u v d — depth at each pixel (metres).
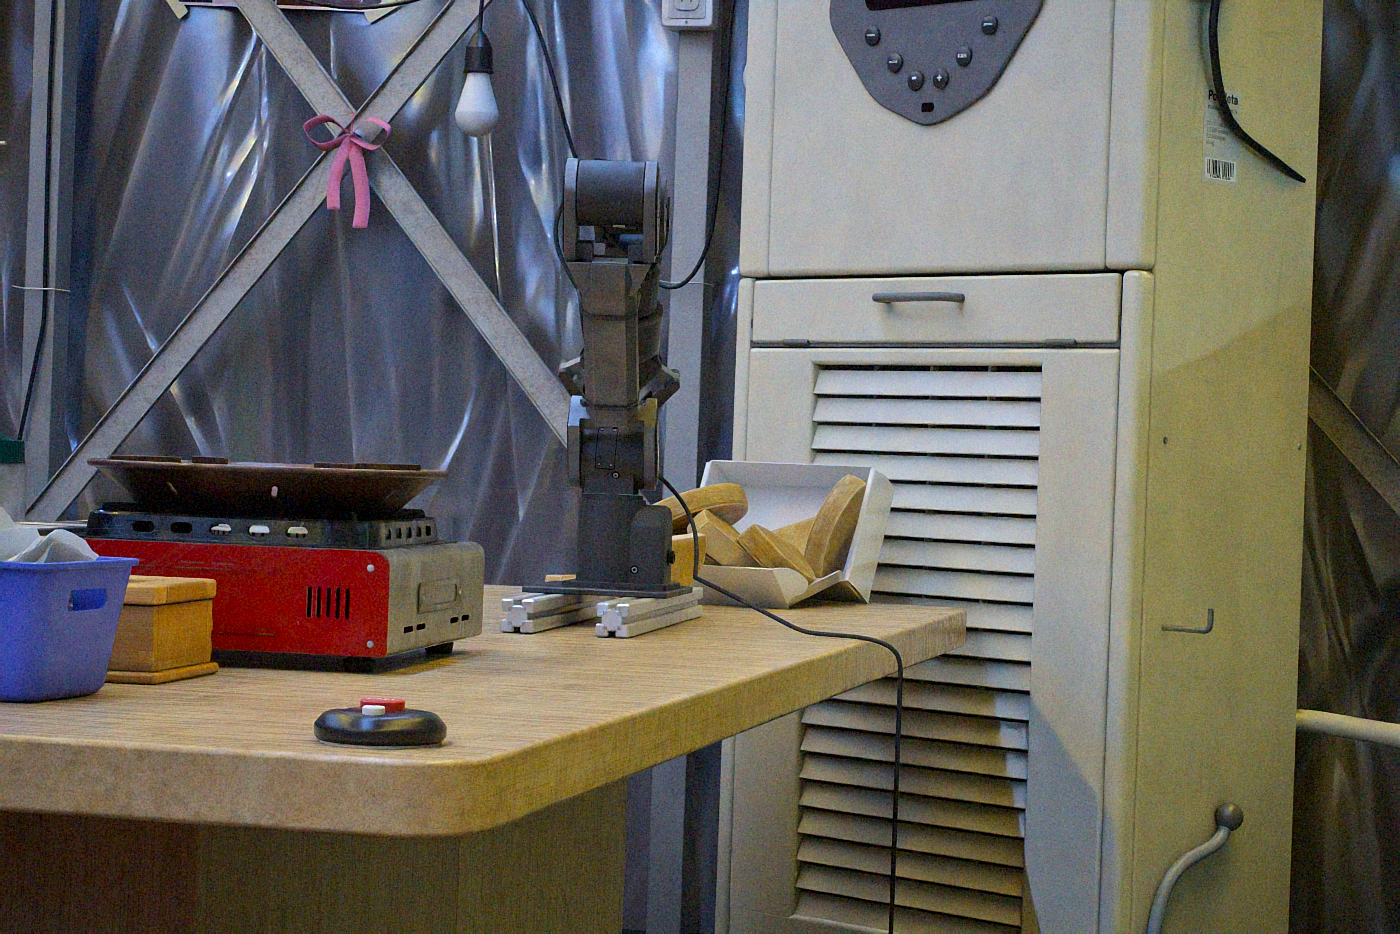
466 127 3.964
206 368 5.727
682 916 3.980
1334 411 3.769
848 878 3.472
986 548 3.342
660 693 1.983
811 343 3.522
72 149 4.234
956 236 3.366
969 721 3.353
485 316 4.038
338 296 5.663
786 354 3.545
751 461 3.403
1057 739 3.251
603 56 5.541
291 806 1.523
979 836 3.340
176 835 1.935
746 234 3.595
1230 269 3.317
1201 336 3.278
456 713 1.779
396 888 2.326
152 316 5.754
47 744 1.556
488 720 1.742
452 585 2.221
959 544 3.370
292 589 2.056
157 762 1.541
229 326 5.716
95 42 5.785
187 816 1.537
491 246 5.591
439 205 5.616
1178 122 3.232
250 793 1.528
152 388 4.141
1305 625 4.447
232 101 5.717
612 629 2.549
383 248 5.642
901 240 3.423
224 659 2.143
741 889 3.576
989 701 3.330
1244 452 3.350
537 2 5.572
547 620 2.618
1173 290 3.235
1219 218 3.298
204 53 5.731
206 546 2.067
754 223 3.586
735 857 3.584
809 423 3.519
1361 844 4.426
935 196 3.389
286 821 1.524
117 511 2.113
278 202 5.693
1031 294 3.290
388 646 2.049
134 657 1.906
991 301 3.329
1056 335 3.264
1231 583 3.338
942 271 3.385
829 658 2.473
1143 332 3.195
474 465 5.597
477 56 3.964
